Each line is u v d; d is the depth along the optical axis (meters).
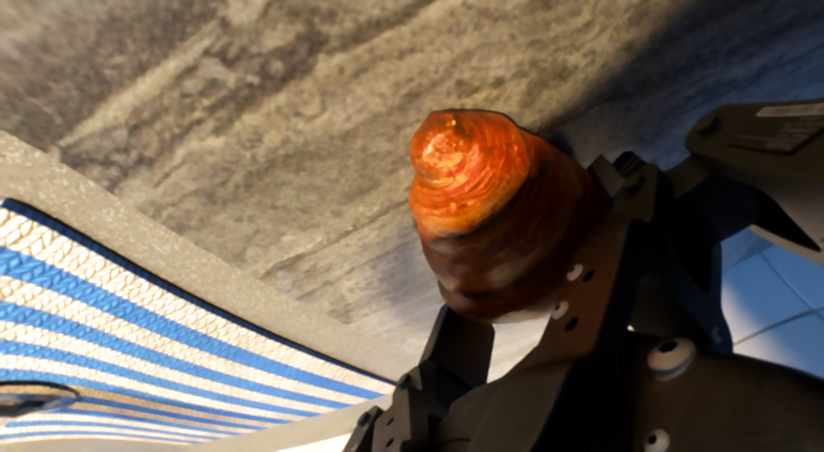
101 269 0.104
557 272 0.098
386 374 0.286
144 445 0.355
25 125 0.062
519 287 0.103
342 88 0.082
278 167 0.095
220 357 0.180
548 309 0.105
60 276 0.100
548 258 0.098
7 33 0.051
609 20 0.080
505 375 0.069
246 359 0.189
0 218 0.077
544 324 0.279
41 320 0.116
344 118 0.088
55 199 0.082
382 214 0.122
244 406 0.265
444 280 0.113
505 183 0.080
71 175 0.078
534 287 0.101
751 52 0.099
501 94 0.094
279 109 0.081
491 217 0.088
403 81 0.084
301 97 0.081
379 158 0.102
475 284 0.105
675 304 0.053
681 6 0.080
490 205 0.083
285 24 0.066
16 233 0.082
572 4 0.075
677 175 0.066
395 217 0.125
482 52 0.082
